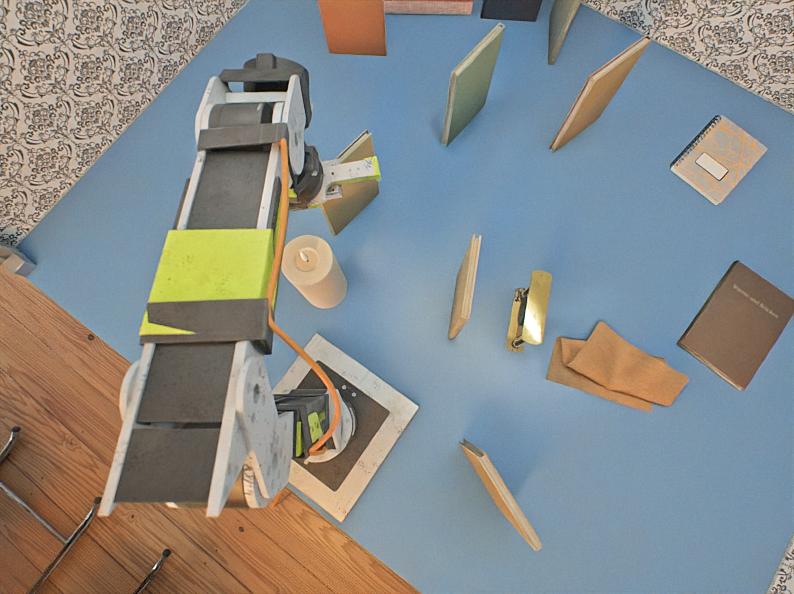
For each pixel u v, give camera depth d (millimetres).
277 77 367
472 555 643
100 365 1635
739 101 816
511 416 688
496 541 646
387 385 689
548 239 757
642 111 814
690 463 667
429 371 707
